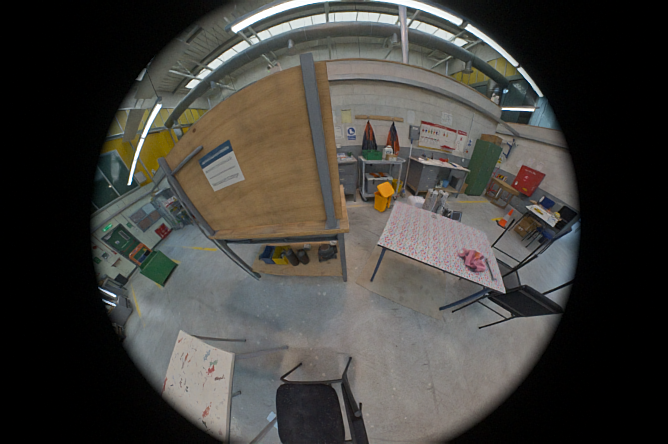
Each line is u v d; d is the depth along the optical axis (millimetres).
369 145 2070
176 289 941
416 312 818
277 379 448
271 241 819
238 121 272
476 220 1546
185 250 1798
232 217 610
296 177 468
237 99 213
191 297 917
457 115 1296
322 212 598
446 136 1705
